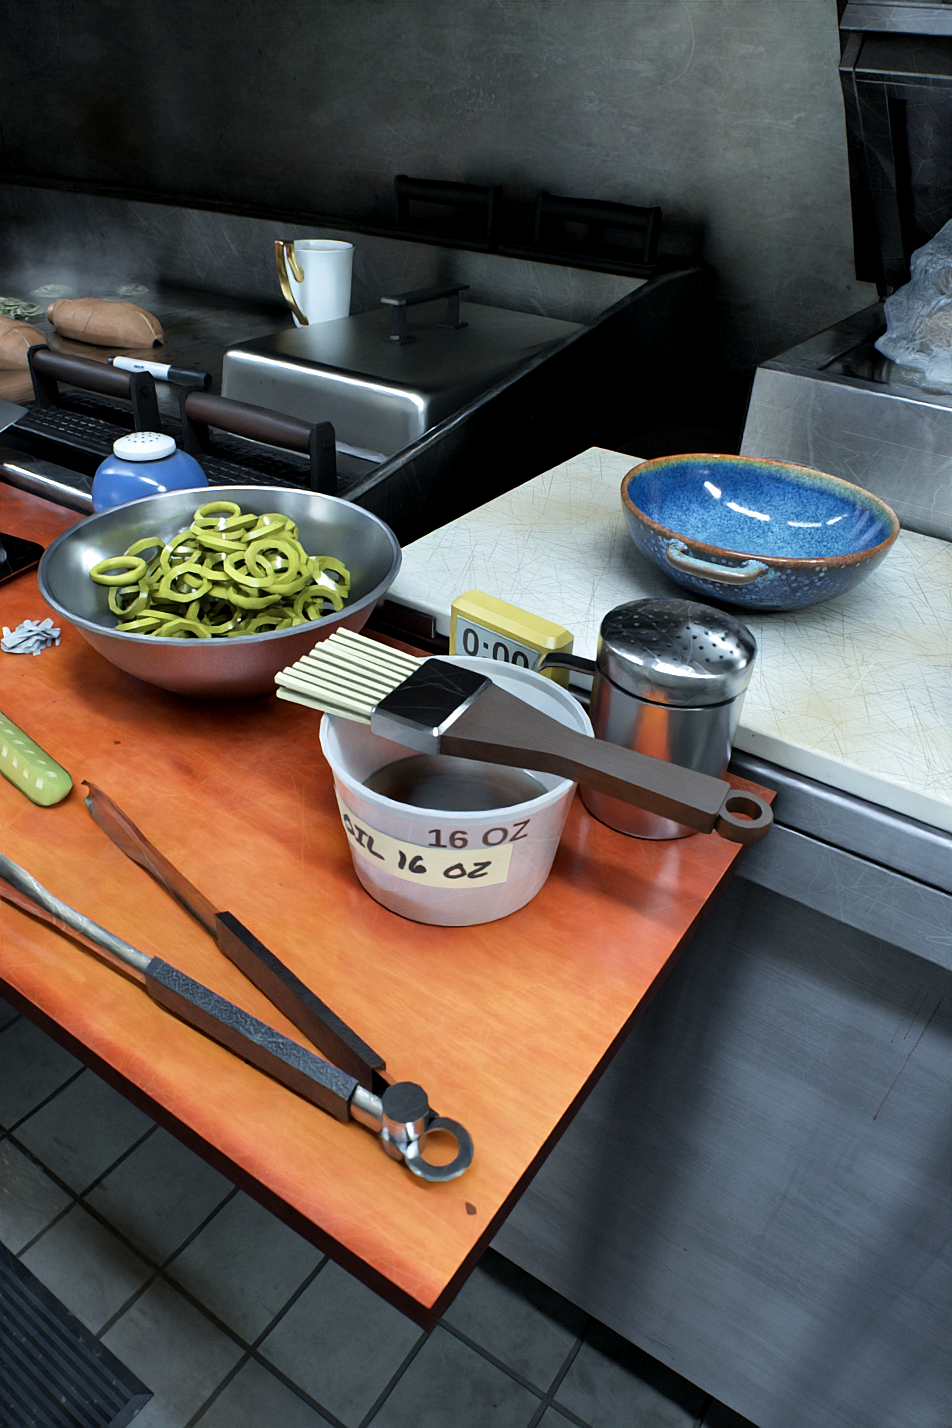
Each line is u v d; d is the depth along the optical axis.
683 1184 0.755
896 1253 0.652
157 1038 0.352
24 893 0.382
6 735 0.473
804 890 0.522
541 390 0.887
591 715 0.452
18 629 0.573
